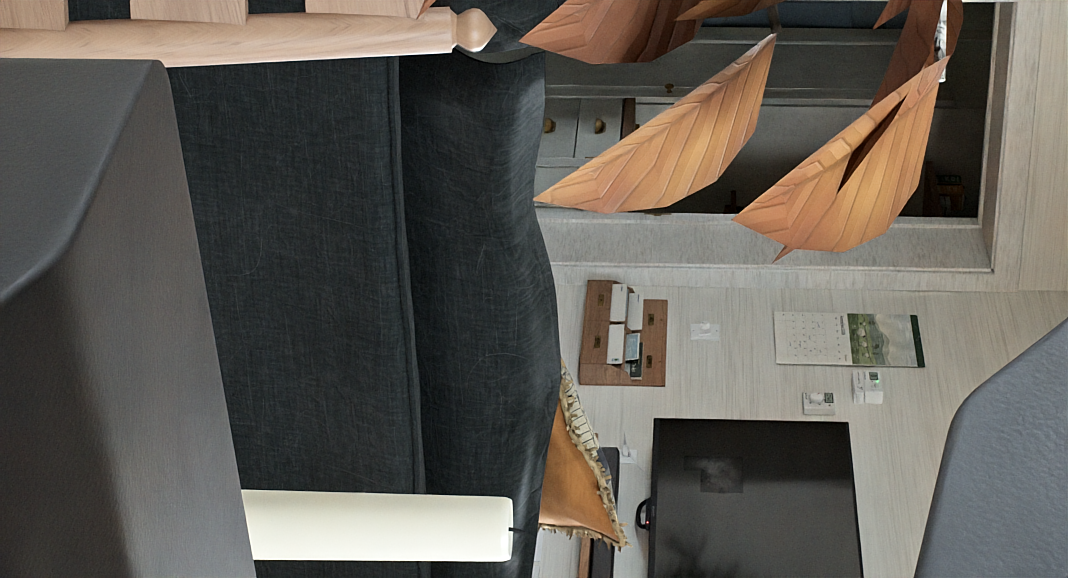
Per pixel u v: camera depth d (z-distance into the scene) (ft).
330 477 9.929
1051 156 22.733
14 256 0.423
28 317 0.419
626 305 22.893
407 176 9.378
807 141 28.411
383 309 9.367
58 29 4.592
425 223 9.431
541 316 9.633
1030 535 0.364
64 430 0.442
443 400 9.797
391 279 9.305
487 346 9.559
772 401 21.633
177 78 9.250
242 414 9.925
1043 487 0.374
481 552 2.183
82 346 0.440
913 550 19.526
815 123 28.294
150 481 0.494
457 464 9.893
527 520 10.251
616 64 29.200
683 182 1.454
